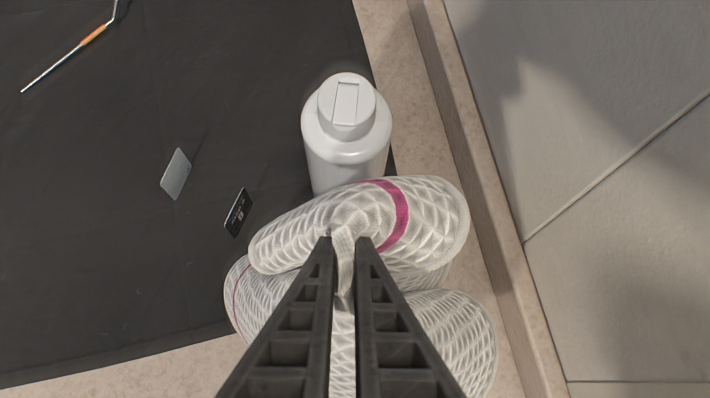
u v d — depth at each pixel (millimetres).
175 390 414
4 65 488
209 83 486
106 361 418
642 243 253
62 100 479
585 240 306
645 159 237
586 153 285
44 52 492
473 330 260
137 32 499
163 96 481
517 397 415
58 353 420
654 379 268
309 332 103
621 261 274
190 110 478
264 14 506
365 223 151
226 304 359
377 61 495
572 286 334
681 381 246
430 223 182
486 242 427
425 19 461
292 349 101
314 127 315
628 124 244
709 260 212
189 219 450
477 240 449
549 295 372
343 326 160
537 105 329
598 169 277
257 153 468
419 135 475
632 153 247
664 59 213
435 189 195
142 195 456
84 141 469
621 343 291
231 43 497
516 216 401
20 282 434
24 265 438
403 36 502
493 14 364
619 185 261
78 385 414
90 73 487
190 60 490
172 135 471
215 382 416
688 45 199
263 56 492
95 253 442
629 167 250
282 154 467
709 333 221
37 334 423
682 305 234
